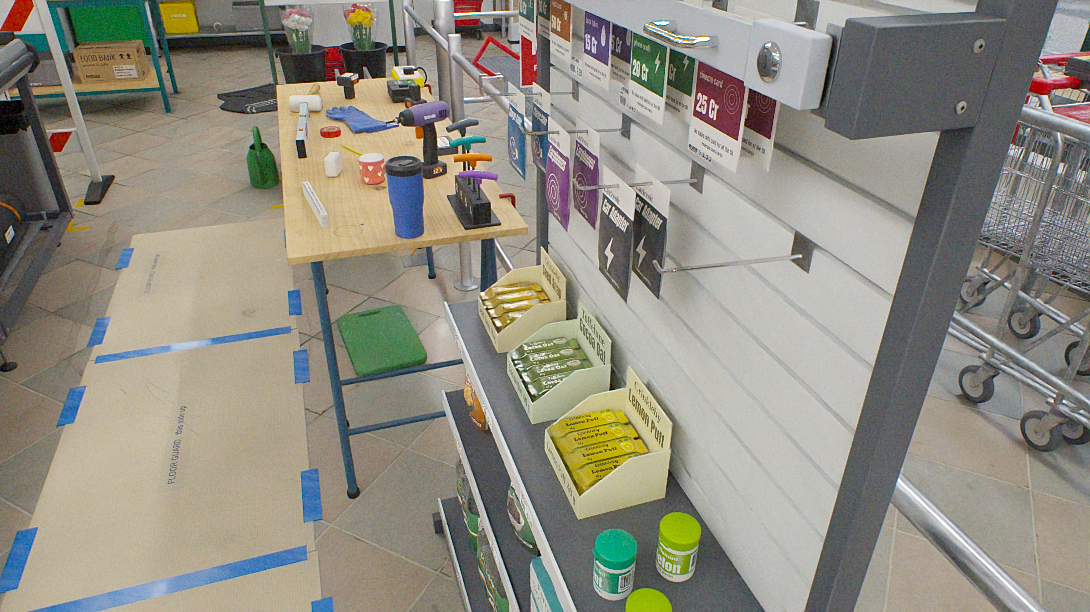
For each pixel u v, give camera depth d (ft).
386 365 8.201
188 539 6.147
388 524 6.332
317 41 21.493
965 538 2.310
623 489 3.453
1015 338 9.044
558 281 4.667
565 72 4.322
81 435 7.247
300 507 6.471
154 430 7.327
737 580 3.166
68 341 8.690
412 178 5.283
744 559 3.142
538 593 3.541
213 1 22.591
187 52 22.237
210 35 21.792
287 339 8.772
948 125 1.639
